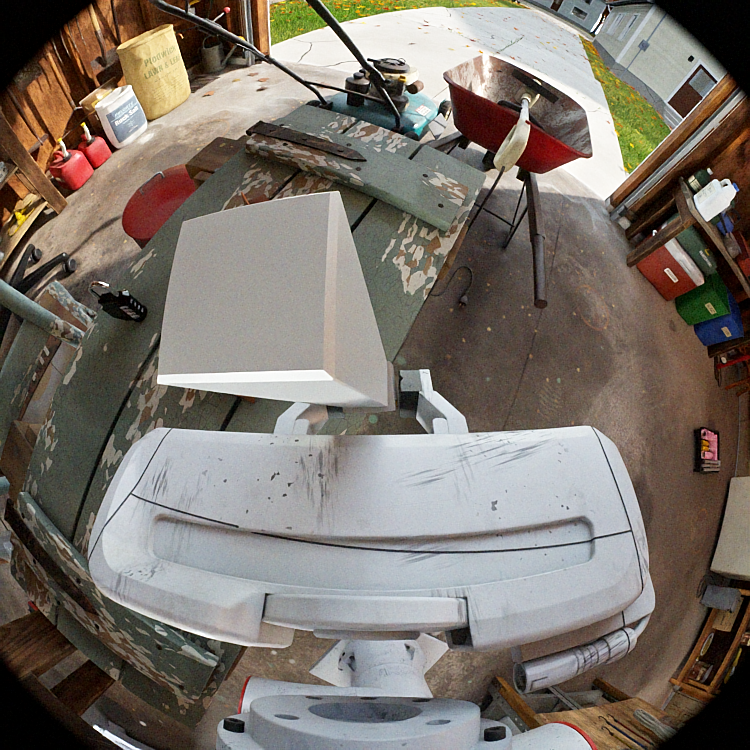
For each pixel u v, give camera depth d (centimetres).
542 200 137.0
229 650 21.9
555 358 113.2
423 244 35.2
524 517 8.1
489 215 126.6
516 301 116.6
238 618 5.8
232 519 8.3
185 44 115.0
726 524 102.0
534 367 110.7
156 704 17.2
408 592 6.7
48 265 80.8
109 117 89.1
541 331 115.1
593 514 7.8
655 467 109.9
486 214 126.4
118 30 59.0
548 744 6.9
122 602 5.1
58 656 16.2
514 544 7.7
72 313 49.0
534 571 7.0
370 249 34.0
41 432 23.5
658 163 97.2
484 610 6.1
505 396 106.1
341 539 8.2
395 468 9.7
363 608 5.4
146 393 27.0
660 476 109.3
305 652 76.2
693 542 104.0
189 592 5.8
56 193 89.0
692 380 128.6
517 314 115.1
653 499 105.8
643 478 107.4
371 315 6.4
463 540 8.0
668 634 87.9
